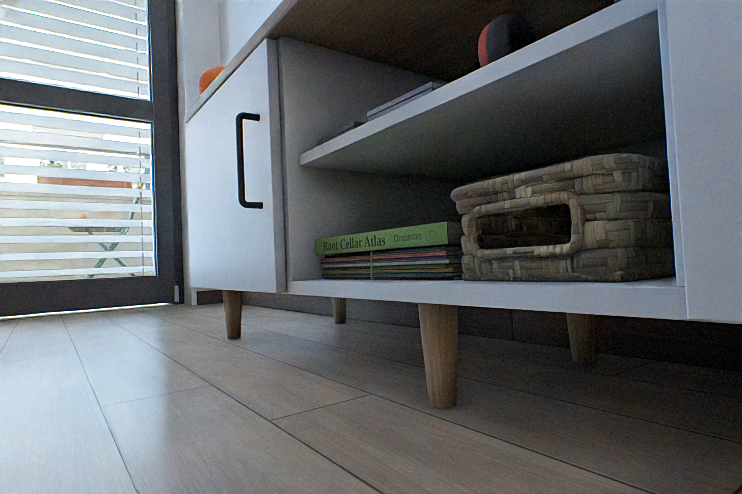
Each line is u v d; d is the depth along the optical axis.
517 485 0.294
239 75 0.728
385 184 0.738
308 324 1.144
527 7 0.600
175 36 2.087
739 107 0.208
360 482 0.307
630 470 0.307
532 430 0.385
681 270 0.244
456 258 0.448
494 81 0.369
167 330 1.153
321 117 0.674
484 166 0.711
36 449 0.393
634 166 0.297
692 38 0.222
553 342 0.726
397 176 0.754
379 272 0.534
